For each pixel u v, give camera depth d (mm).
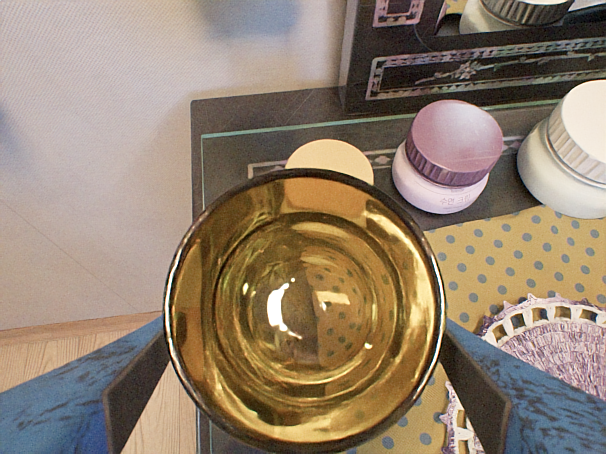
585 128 282
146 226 601
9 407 80
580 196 298
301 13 333
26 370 950
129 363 102
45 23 313
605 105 290
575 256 306
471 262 305
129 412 98
